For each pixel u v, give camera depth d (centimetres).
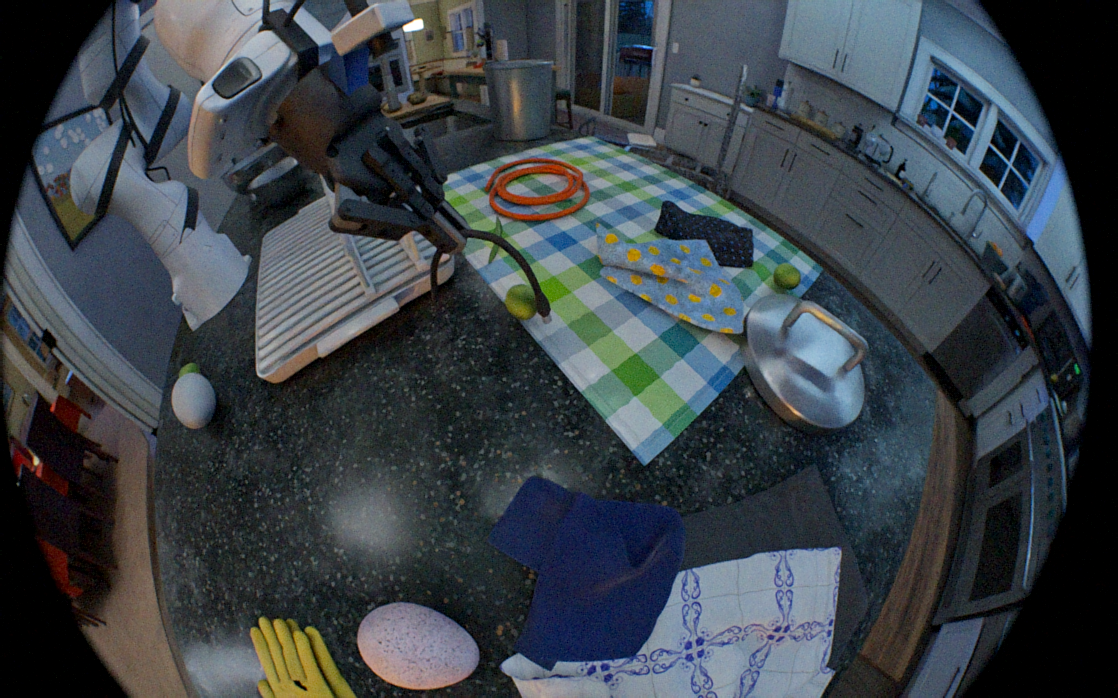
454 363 28.9
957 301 86.9
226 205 140.4
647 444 23.8
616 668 13.3
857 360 21.8
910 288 122.1
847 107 130.2
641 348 29.6
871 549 14.7
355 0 8.1
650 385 27.0
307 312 29.4
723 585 15.7
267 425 24.2
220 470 20.3
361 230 17.7
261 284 33.4
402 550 18.8
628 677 12.6
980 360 73.2
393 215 18.2
